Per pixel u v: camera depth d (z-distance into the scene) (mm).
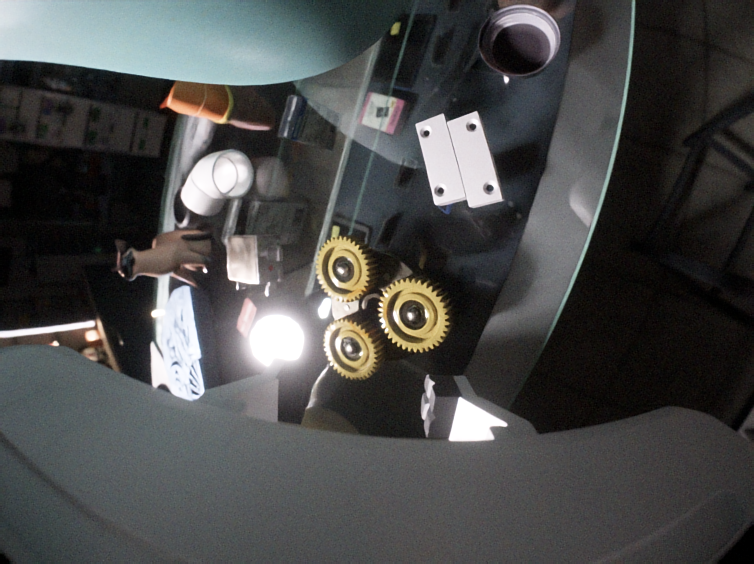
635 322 744
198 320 324
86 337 1294
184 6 96
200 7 101
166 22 100
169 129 2719
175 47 119
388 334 195
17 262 1743
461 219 624
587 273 854
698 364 583
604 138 144
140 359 1252
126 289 1834
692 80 638
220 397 69
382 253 200
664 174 717
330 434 54
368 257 197
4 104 784
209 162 268
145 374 1183
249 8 113
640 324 733
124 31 95
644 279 742
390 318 183
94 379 50
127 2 82
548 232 162
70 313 1632
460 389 89
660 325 692
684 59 647
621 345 761
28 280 1651
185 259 298
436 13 664
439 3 659
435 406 85
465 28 623
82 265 1821
